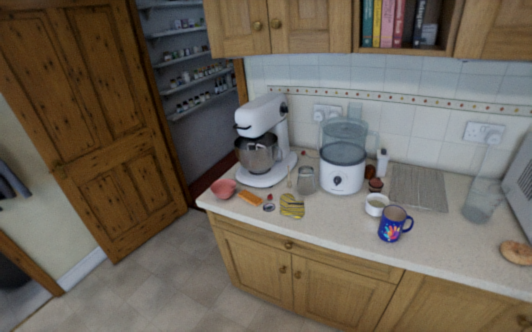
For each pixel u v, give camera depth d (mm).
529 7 457
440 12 739
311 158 1271
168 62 2049
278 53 839
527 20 473
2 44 1027
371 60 964
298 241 940
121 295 1629
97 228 1695
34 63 1142
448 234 735
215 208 1029
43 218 1475
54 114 1291
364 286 890
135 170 1856
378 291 865
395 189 952
